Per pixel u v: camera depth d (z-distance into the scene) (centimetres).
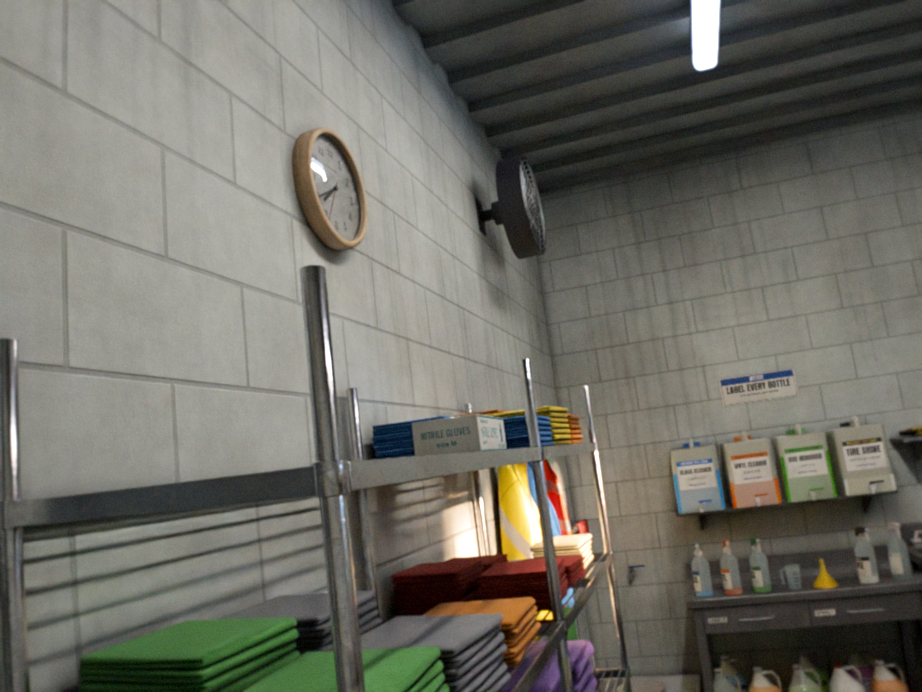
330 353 65.9
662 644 393.7
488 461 109.0
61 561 84.7
